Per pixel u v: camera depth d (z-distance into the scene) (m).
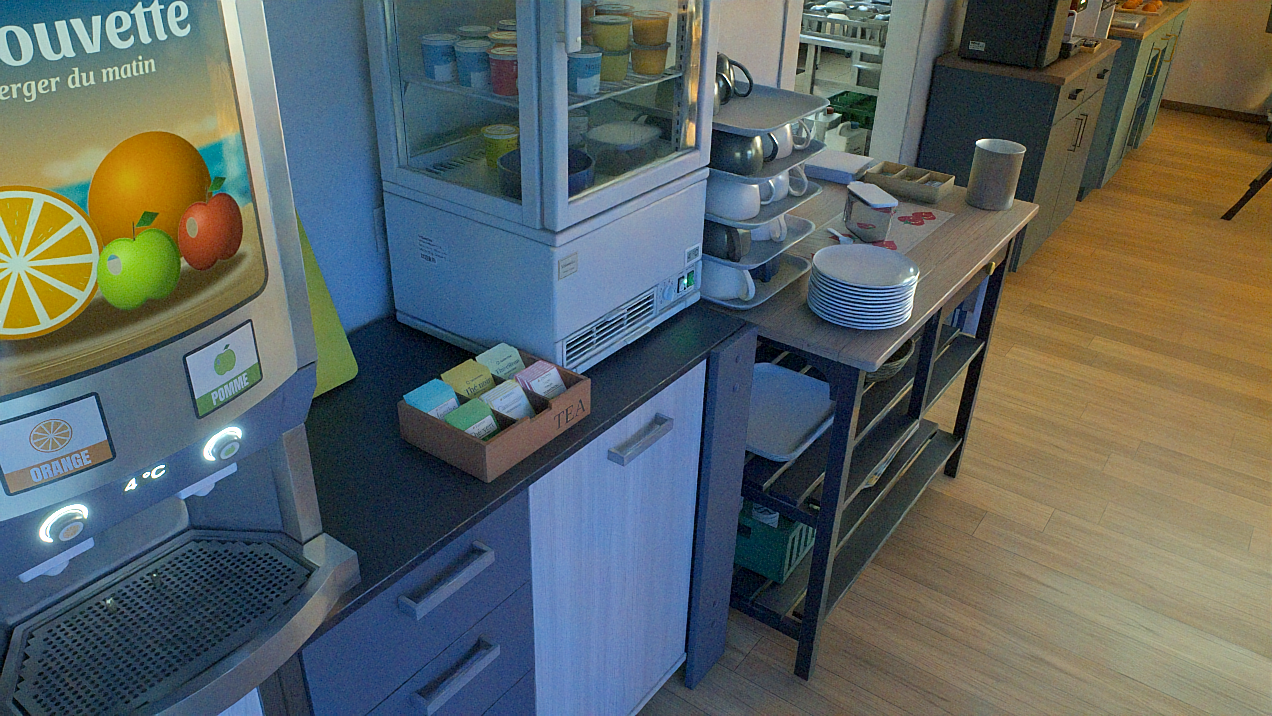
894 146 3.821
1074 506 2.719
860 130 4.417
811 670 2.123
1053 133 3.693
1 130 0.659
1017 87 3.643
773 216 1.752
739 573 2.215
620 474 1.567
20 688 0.938
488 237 1.480
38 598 1.020
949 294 1.949
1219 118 6.616
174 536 1.138
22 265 0.699
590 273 1.499
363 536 1.217
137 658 0.977
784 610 2.115
